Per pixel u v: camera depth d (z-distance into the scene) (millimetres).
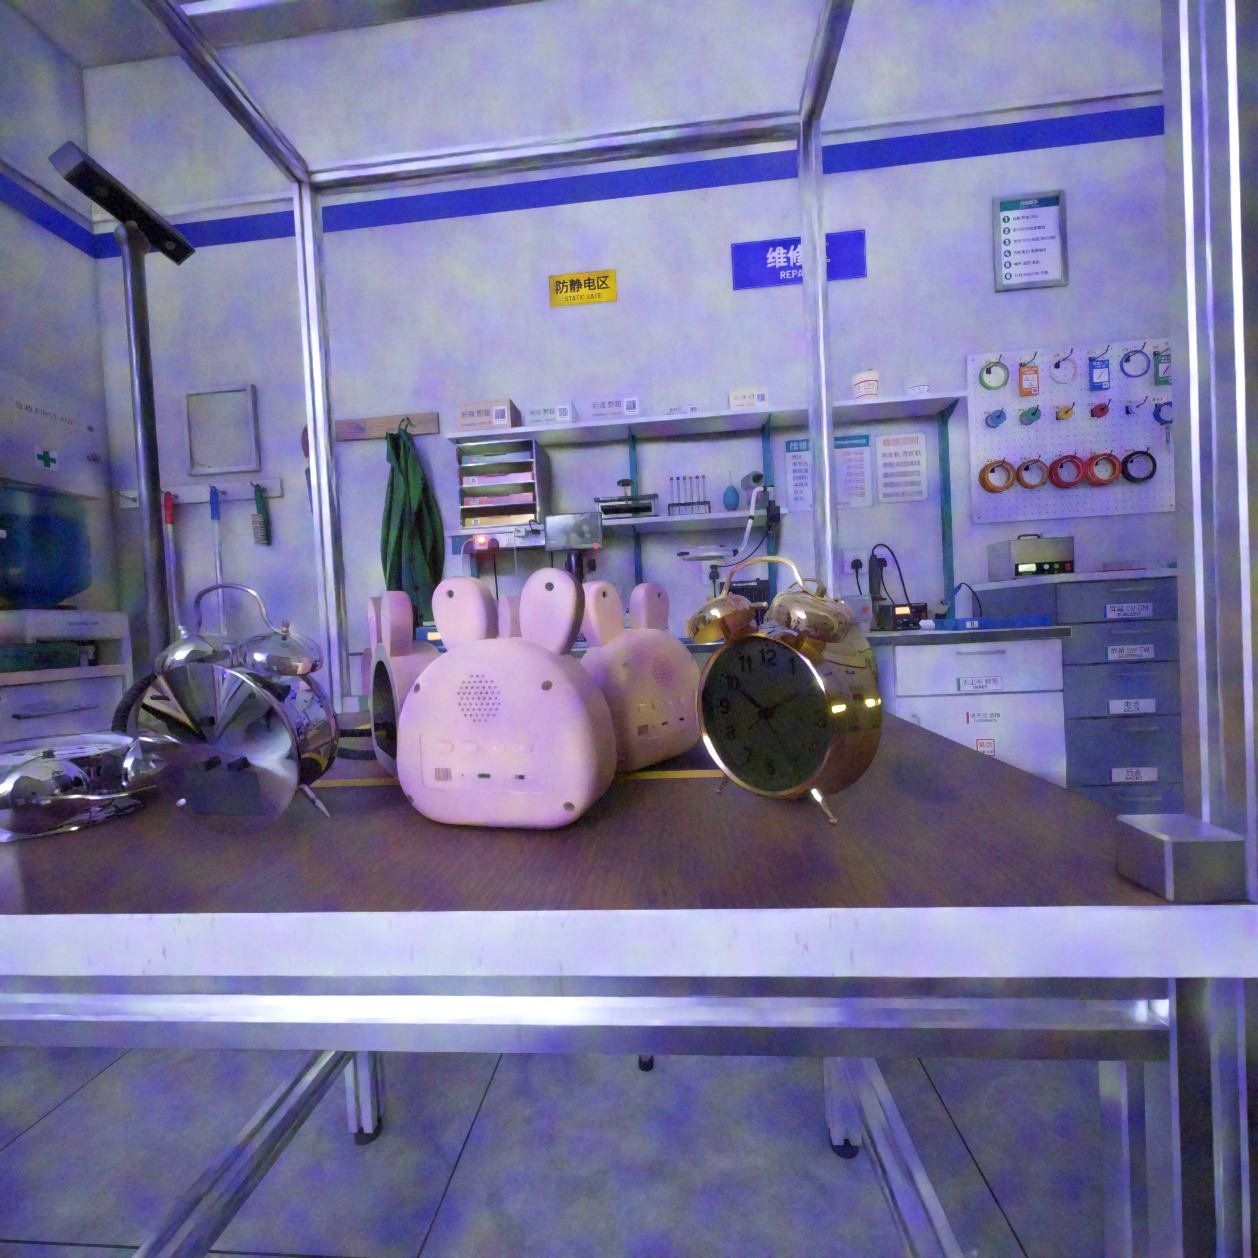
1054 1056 229
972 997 231
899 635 1390
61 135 2067
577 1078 990
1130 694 1469
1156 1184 237
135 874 294
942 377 1915
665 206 1979
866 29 1906
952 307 1906
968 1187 770
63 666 1419
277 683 346
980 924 220
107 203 536
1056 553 1720
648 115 1975
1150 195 1844
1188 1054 225
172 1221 573
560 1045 246
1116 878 237
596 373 2015
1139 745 1471
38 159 1986
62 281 2046
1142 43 1834
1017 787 363
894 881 245
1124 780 1475
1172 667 1459
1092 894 225
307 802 409
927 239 1907
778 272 1948
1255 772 211
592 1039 245
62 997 276
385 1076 1016
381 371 2083
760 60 1938
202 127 2117
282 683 348
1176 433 235
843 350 1940
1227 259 210
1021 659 1386
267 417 2125
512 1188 800
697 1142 857
